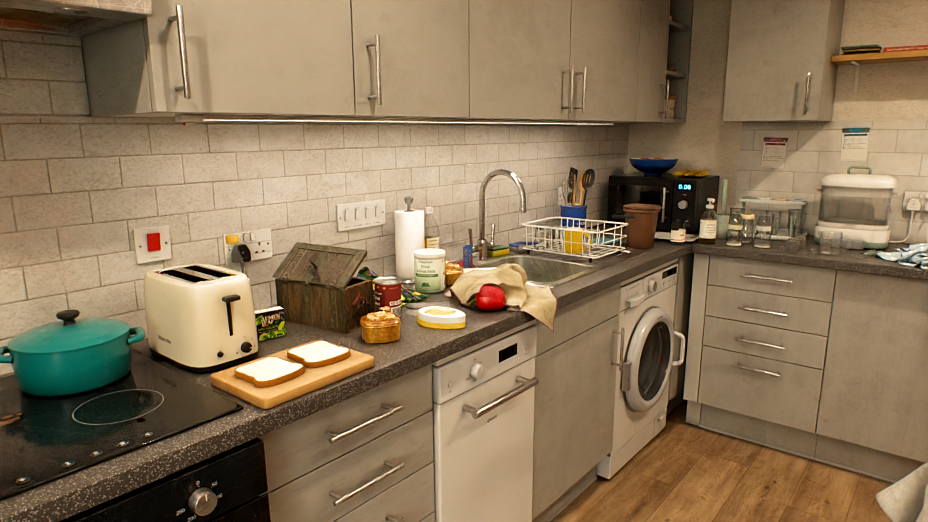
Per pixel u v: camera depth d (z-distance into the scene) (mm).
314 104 1442
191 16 1194
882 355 2373
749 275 2603
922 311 2266
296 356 1300
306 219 1858
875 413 2421
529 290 1926
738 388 2754
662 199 3042
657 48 2872
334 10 1450
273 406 1135
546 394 1980
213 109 1254
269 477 1181
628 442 2606
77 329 1207
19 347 1152
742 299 2678
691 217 2965
